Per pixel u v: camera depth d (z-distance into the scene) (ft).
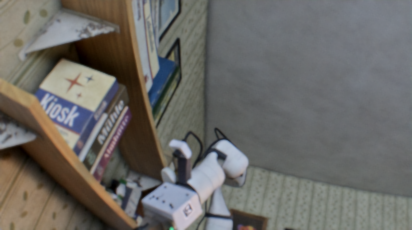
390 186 10.677
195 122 7.819
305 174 10.677
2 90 0.968
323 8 5.762
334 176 10.511
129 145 3.183
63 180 1.840
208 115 8.859
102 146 1.859
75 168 1.430
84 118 1.621
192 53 5.900
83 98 1.714
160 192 1.816
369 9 5.628
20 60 1.452
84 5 1.756
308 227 9.598
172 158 3.994
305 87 7.359
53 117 1.543
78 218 2.425
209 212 2.971
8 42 1.311
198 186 1.933
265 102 7.985
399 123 7.879
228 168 2.335
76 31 1.728
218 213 2.940
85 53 2.115
